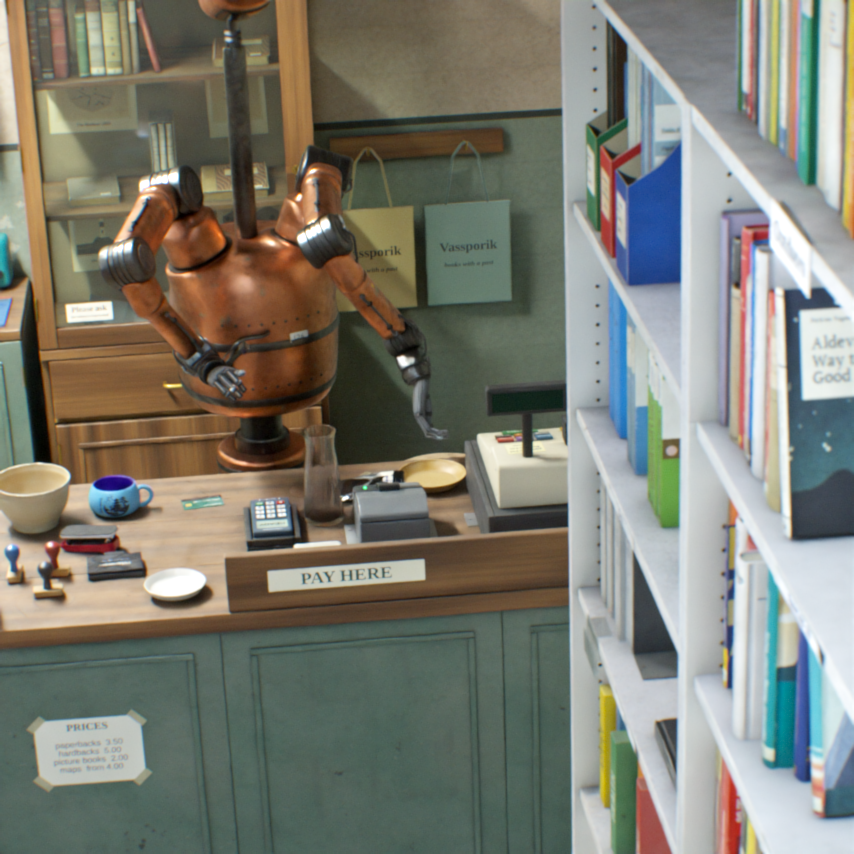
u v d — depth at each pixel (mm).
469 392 6783
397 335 5023
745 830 2498
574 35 3102
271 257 5113
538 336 6737
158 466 6340
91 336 6170
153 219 4920
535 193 6567
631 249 2846
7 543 4793
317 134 6434
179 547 4748
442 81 6412
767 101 2179
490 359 6749
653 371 2904
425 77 6403
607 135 3015
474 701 4626
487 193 6496
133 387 6243
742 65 2274
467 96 6436
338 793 4683
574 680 3487
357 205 6526
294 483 5024
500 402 4554
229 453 5387
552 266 6657
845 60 1922
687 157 2352
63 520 4889
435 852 4762
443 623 4556
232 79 5081
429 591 4496
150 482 5056
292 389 5195
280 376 5167
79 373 6211
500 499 4609
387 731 4638
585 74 3124
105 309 6153
